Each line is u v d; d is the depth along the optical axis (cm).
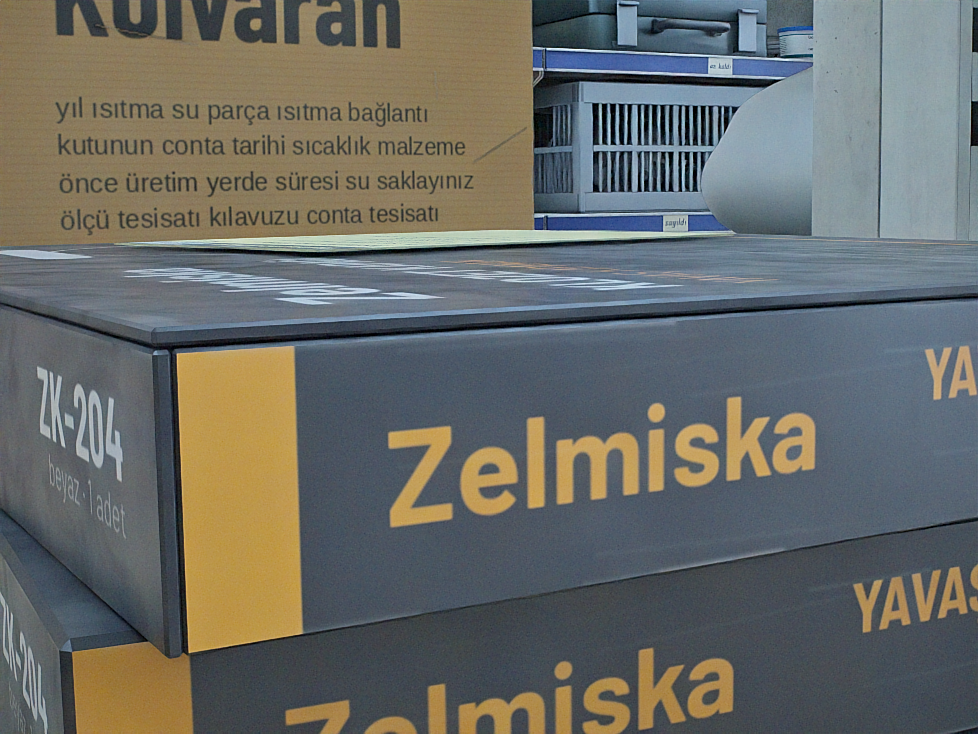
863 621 30.7
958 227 77.4
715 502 27.5
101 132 76.8
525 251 49.8
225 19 79.6
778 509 28.3
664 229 283.4
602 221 276.8
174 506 22.2
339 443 23.4
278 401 22.8
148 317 23.6
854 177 84.1
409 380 24.0
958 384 30.6
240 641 22.9
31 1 74.3
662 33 281.4
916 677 31.5
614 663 28.0
